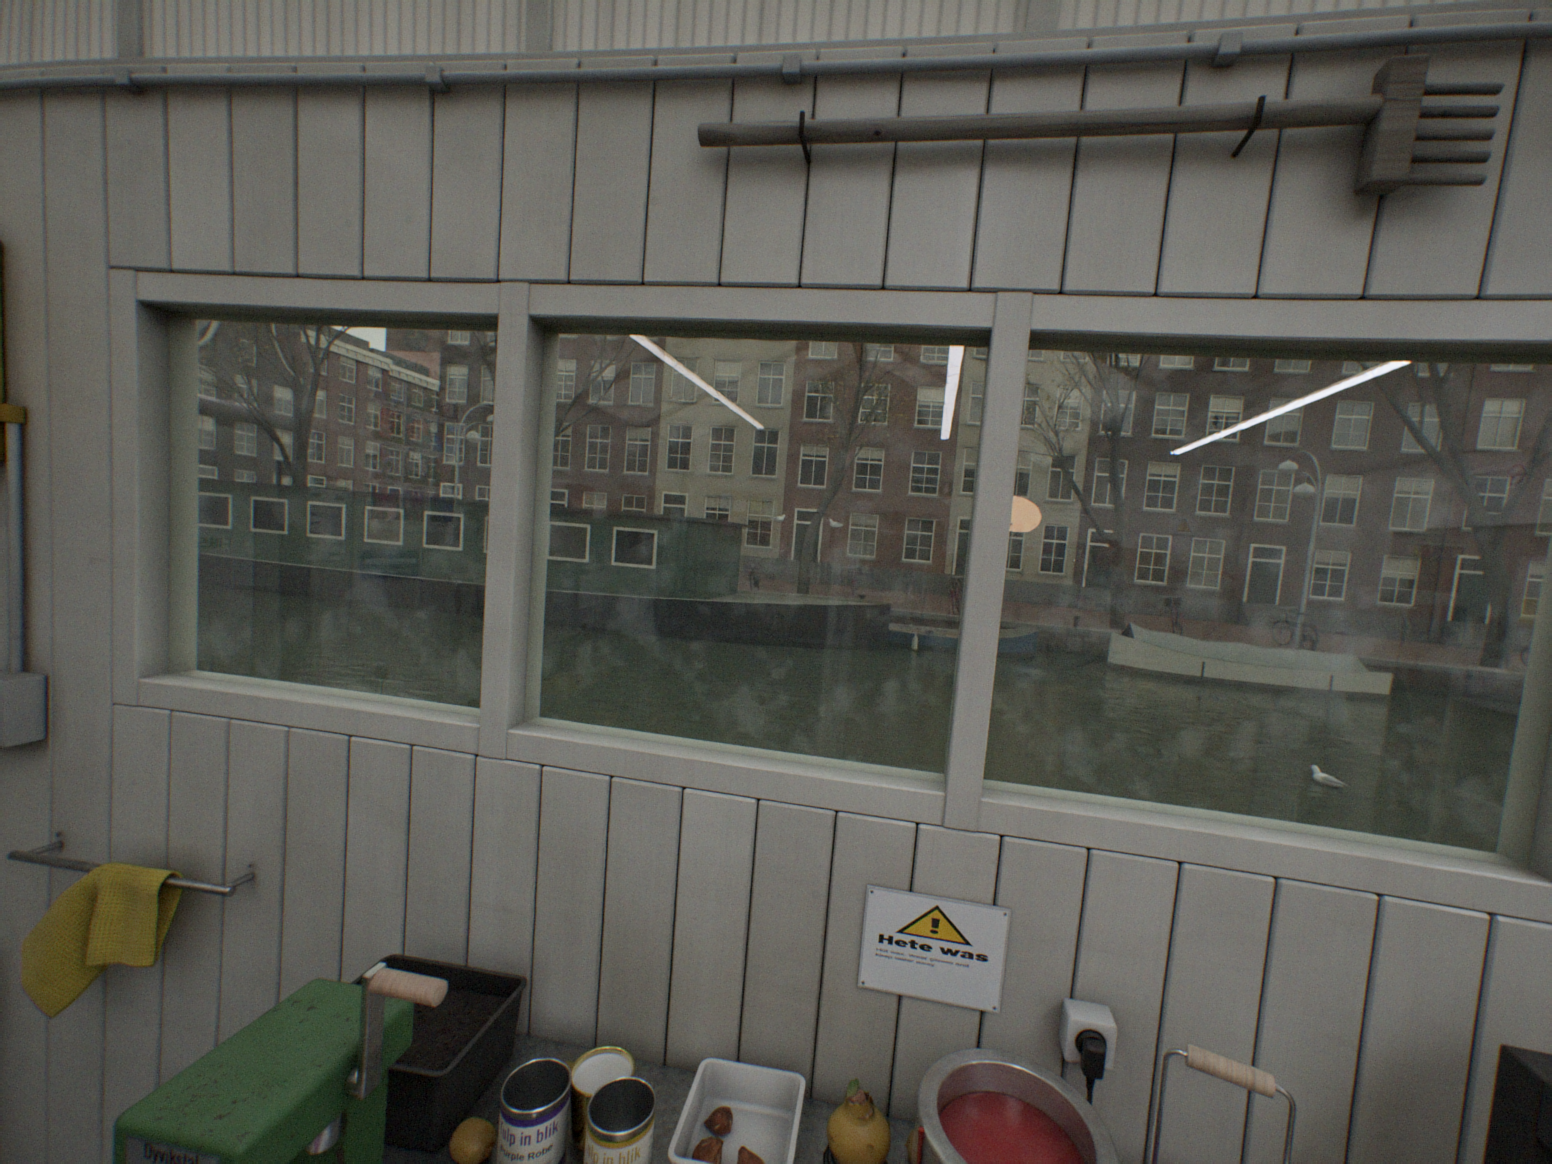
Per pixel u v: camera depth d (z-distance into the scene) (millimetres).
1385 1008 876
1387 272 821
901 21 939
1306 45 805
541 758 1069
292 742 1143
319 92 1053
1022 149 882
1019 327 898
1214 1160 926
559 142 992
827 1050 1014
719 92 946
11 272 1176
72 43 1175
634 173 975
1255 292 854
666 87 959
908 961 978
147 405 1168
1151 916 919
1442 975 863
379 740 1119
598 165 983
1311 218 830
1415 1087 877
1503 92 791
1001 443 912
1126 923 925
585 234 994
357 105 1043
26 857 1182
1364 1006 886
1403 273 818
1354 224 823
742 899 1020
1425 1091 875
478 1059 946
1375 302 829
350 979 1155
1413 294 818
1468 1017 861
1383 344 842
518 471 1040
